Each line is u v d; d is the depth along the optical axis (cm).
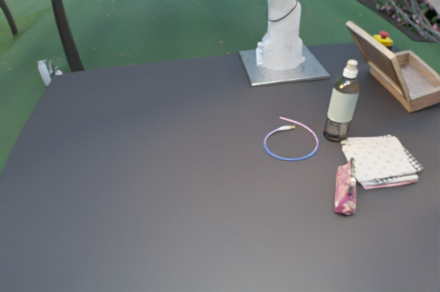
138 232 62.2
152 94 104.2
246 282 52.9
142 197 69.3
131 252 58.8
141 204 67.8
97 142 85.9
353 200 59.8
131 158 79.7
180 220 63.8
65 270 56.2
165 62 122.9
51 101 105.7
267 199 66.4
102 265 57.0
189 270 55.3
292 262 55.1
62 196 71.0
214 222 62.8
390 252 54.4
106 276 55.2
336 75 106.0
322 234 59.0
